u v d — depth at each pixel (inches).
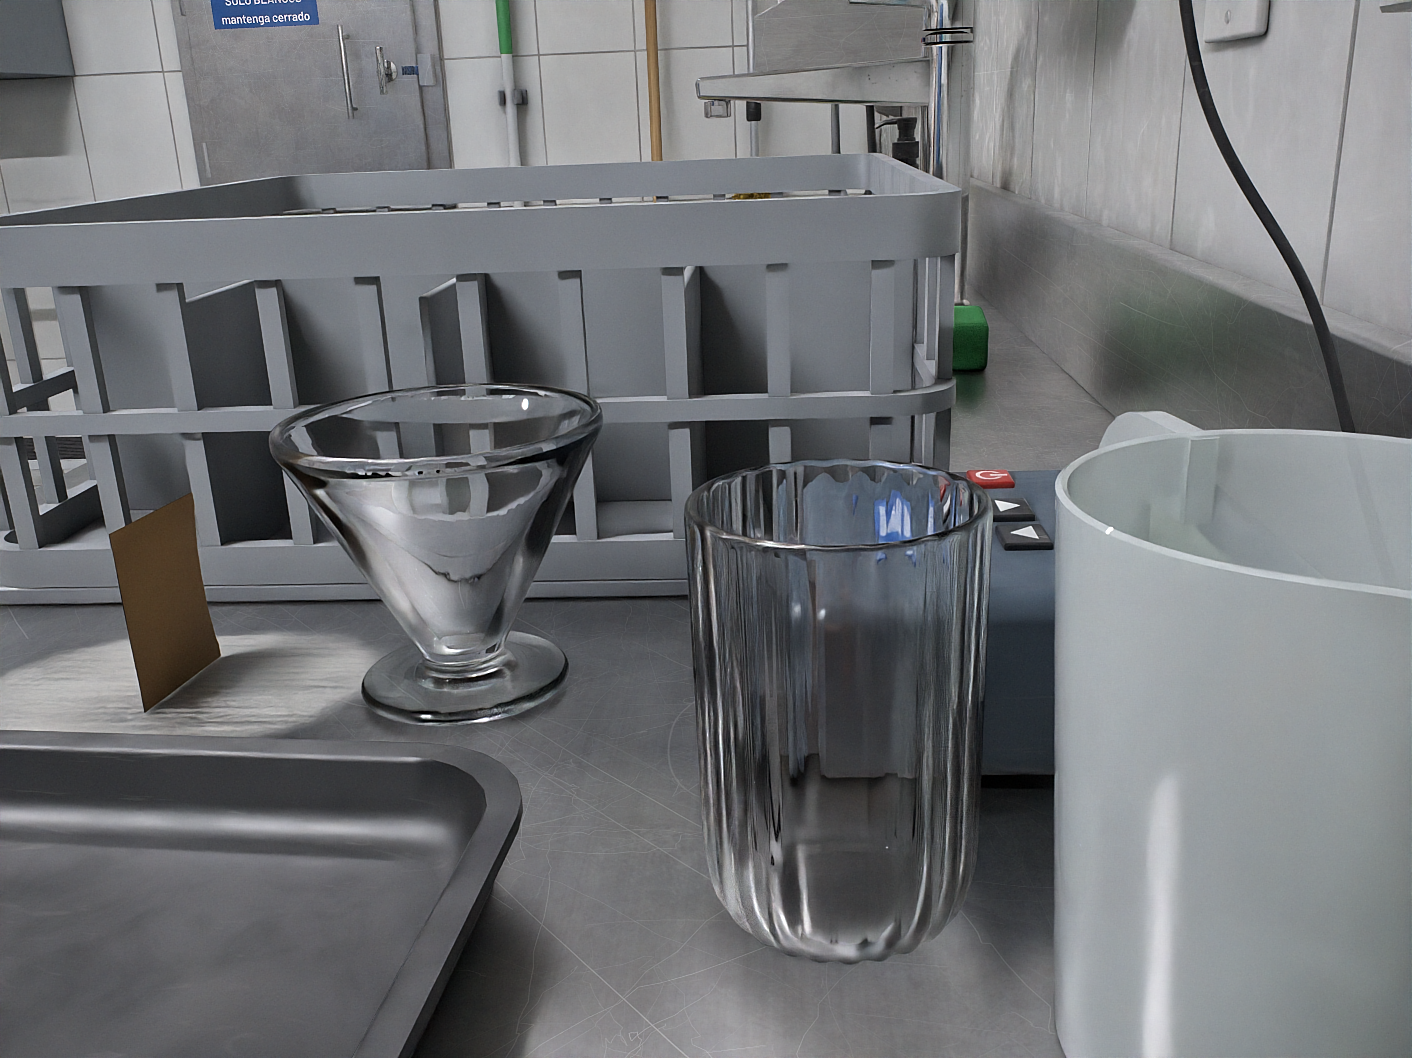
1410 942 10.87
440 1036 10.23
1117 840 12.52
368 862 12.32
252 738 13.23
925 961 10.88
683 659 17.06
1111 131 31.45
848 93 42.37
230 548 19.44
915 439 22.27
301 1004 10.37
